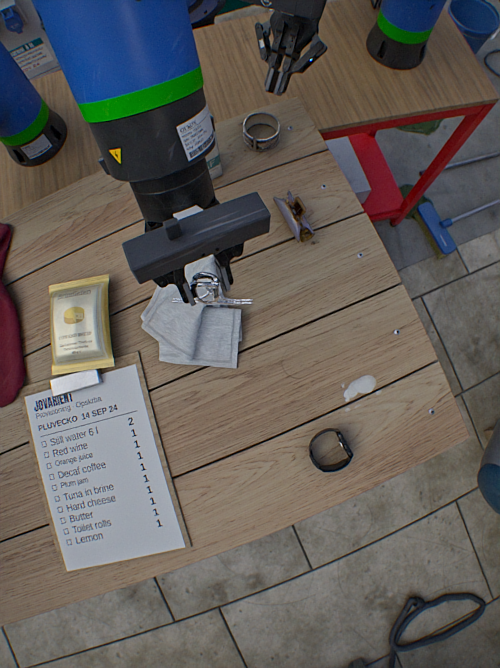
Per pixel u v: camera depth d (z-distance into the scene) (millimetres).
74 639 1241
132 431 524
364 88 732
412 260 1437
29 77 1213
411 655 1213
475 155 1509
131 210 579
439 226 1388
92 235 574
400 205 1314
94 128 239
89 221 578
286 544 1293
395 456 516
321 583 1266
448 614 1234
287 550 1289
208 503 511
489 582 1248
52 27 182
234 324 528
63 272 566
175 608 1260
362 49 750
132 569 498
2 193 710
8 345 541
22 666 1223
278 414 529
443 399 527
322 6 437
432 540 1280
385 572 1267
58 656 1230
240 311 526
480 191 1482
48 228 578
